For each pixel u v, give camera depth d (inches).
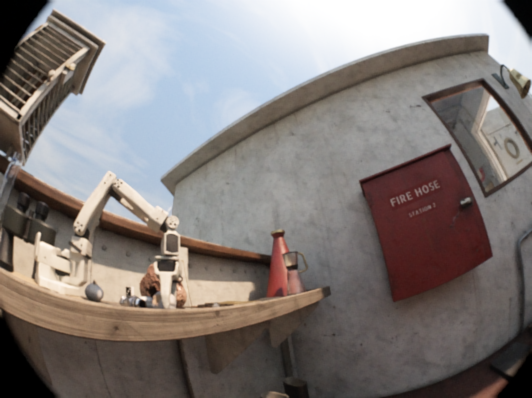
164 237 11.96
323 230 46.75
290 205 54.35
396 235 29.64
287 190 56.67
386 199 32.85
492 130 46.88
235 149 77.32
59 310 3.07
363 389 24.54
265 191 60.90
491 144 47.47
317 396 28.54
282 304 19.26
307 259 46.15
